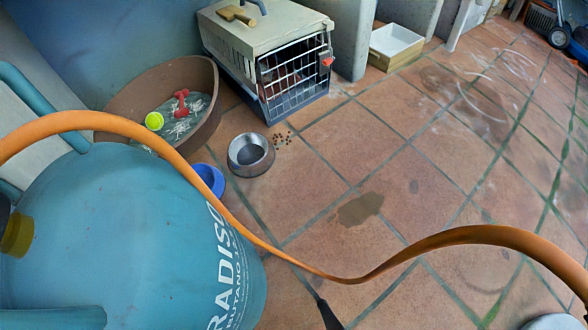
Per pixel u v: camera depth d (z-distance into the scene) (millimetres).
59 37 485
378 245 560
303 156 709
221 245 244
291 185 666
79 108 629
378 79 857
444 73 861
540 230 501
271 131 768
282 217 622
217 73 687
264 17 600
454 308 455
